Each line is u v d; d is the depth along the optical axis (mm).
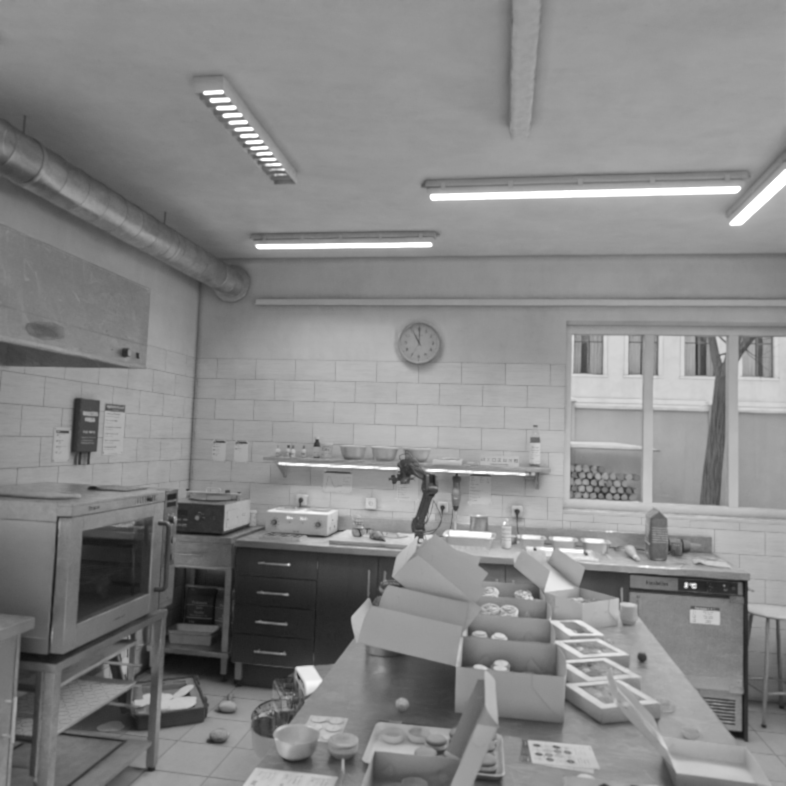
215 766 3143
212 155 3170
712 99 2500
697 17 2030
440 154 3067
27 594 2404
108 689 2975
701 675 3681
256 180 3462
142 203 3878
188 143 3048
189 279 4891
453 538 4196
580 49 2215
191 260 4179
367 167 3244
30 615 2396
